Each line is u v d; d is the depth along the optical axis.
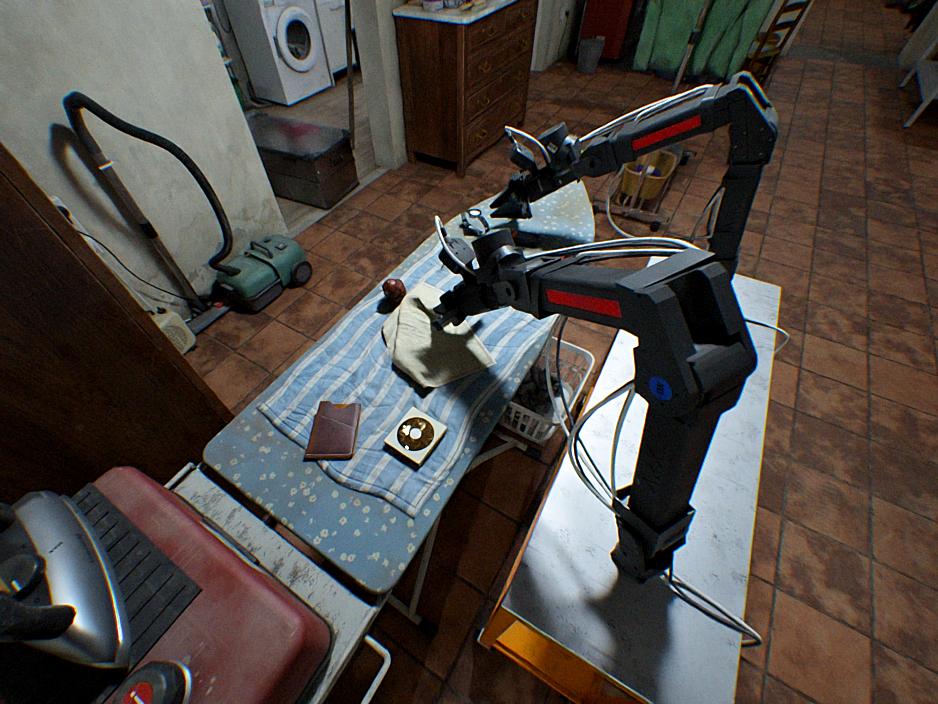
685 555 0.598
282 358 1.881
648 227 2.449
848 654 1.146
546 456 1.544
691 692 0.502
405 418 0.650
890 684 1.103
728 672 0.513
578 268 0.477
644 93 3.773
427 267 0.905
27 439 0.647
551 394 0.584
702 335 0.366
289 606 0.405
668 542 0.502
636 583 0.577
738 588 0.570
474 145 2.823
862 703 1.080
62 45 1.297
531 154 0.846
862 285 2.086
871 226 2.397
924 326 1.901
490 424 0.654
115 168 1.545
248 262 2.014
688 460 0.409
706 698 0.498
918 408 1.630
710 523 0.626
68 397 0.673
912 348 1.821
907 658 1.140
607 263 2.248
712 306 0.375
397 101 2.697
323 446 0.626
